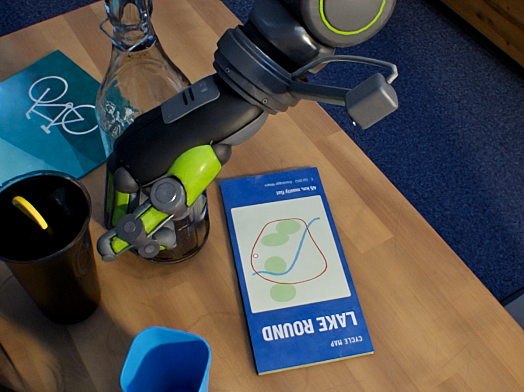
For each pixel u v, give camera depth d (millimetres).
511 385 605
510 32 1882
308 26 398
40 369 614
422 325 645
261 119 430
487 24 1953
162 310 655
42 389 601
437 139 1818
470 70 2000
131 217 421
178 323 646
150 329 532
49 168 762
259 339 630
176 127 422
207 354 526
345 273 676
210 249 700
